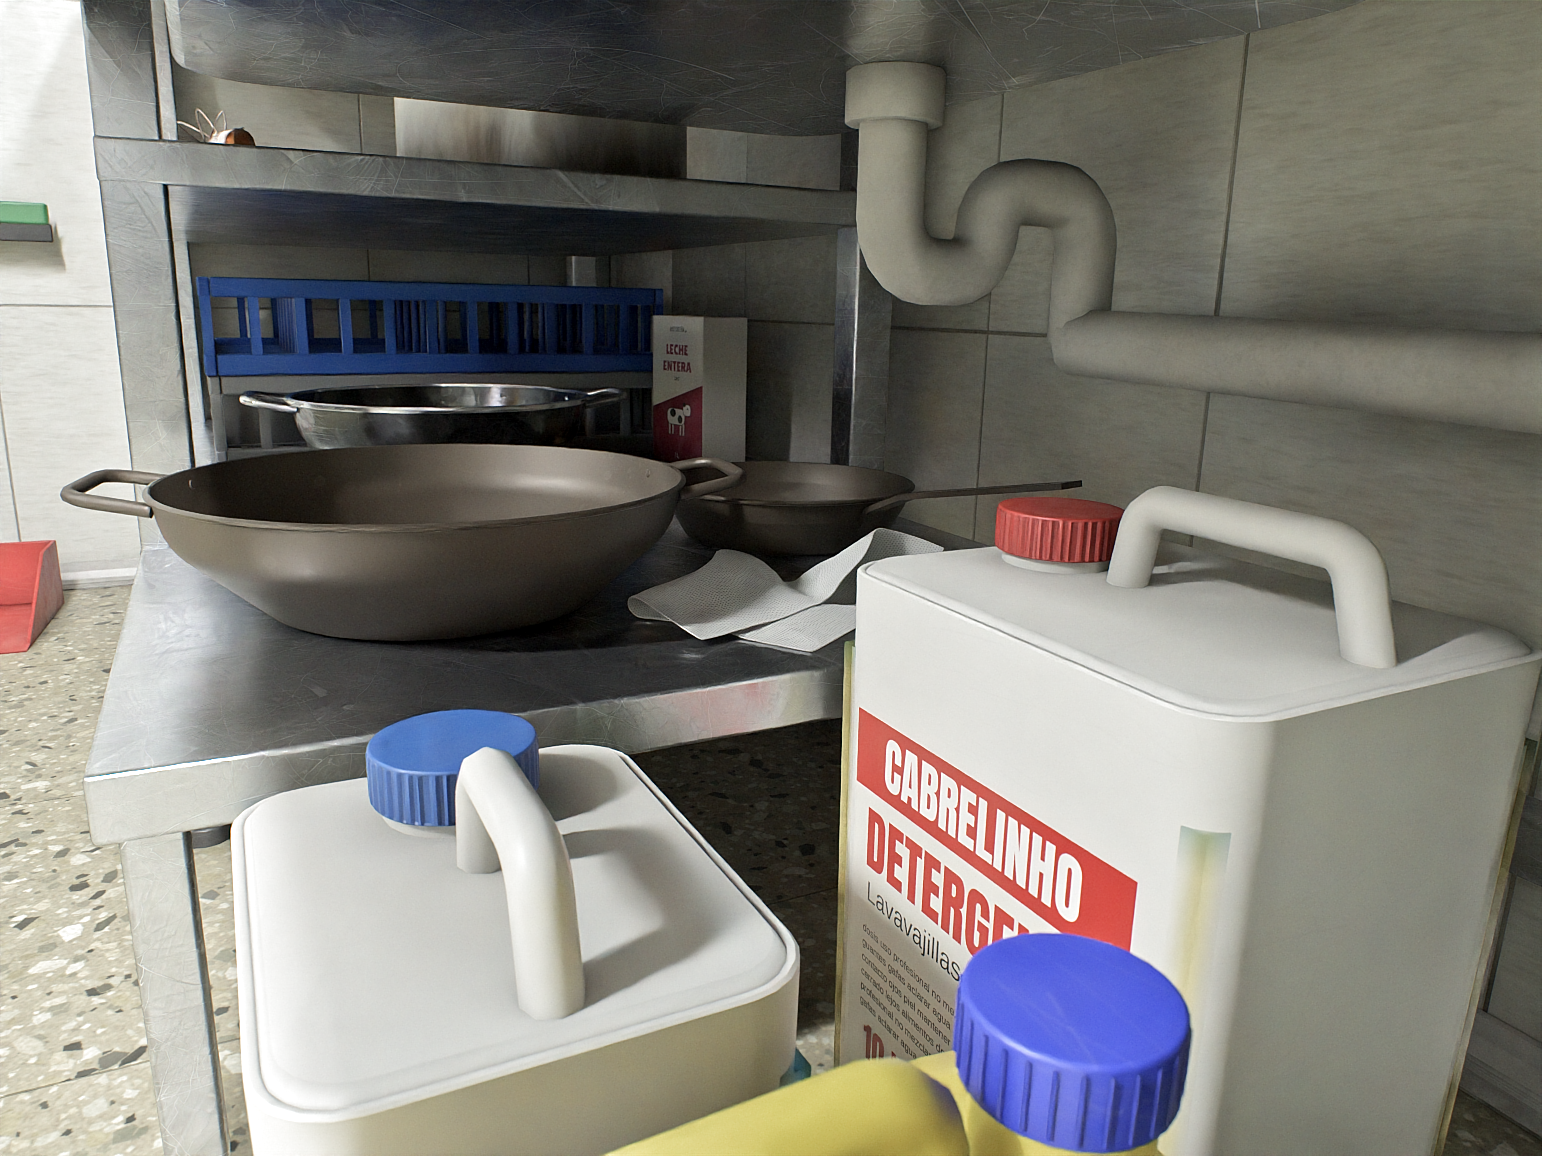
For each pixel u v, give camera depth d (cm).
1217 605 43.9
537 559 53.5
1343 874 36.3
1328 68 64.5
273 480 70.9
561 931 27.9
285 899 32.7
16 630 133.0
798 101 69.4
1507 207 56.3
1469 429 59.1
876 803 49.7
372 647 56.0
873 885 50.7
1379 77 61.8
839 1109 17.8
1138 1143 19.3
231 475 67.9
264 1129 24.9
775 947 31.1
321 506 72.8
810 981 68.4
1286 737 33.0
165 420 75.2
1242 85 70.1
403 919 31.9
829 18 49.2
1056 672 37.8
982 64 57.6
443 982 29.0
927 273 61.8
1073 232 67.0
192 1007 45.1
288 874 34.2
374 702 48.4
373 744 37.9
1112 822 36.1
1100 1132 19.0
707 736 52.3
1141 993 20.8
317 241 142.0
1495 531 58.4
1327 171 65.3
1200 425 75.7
